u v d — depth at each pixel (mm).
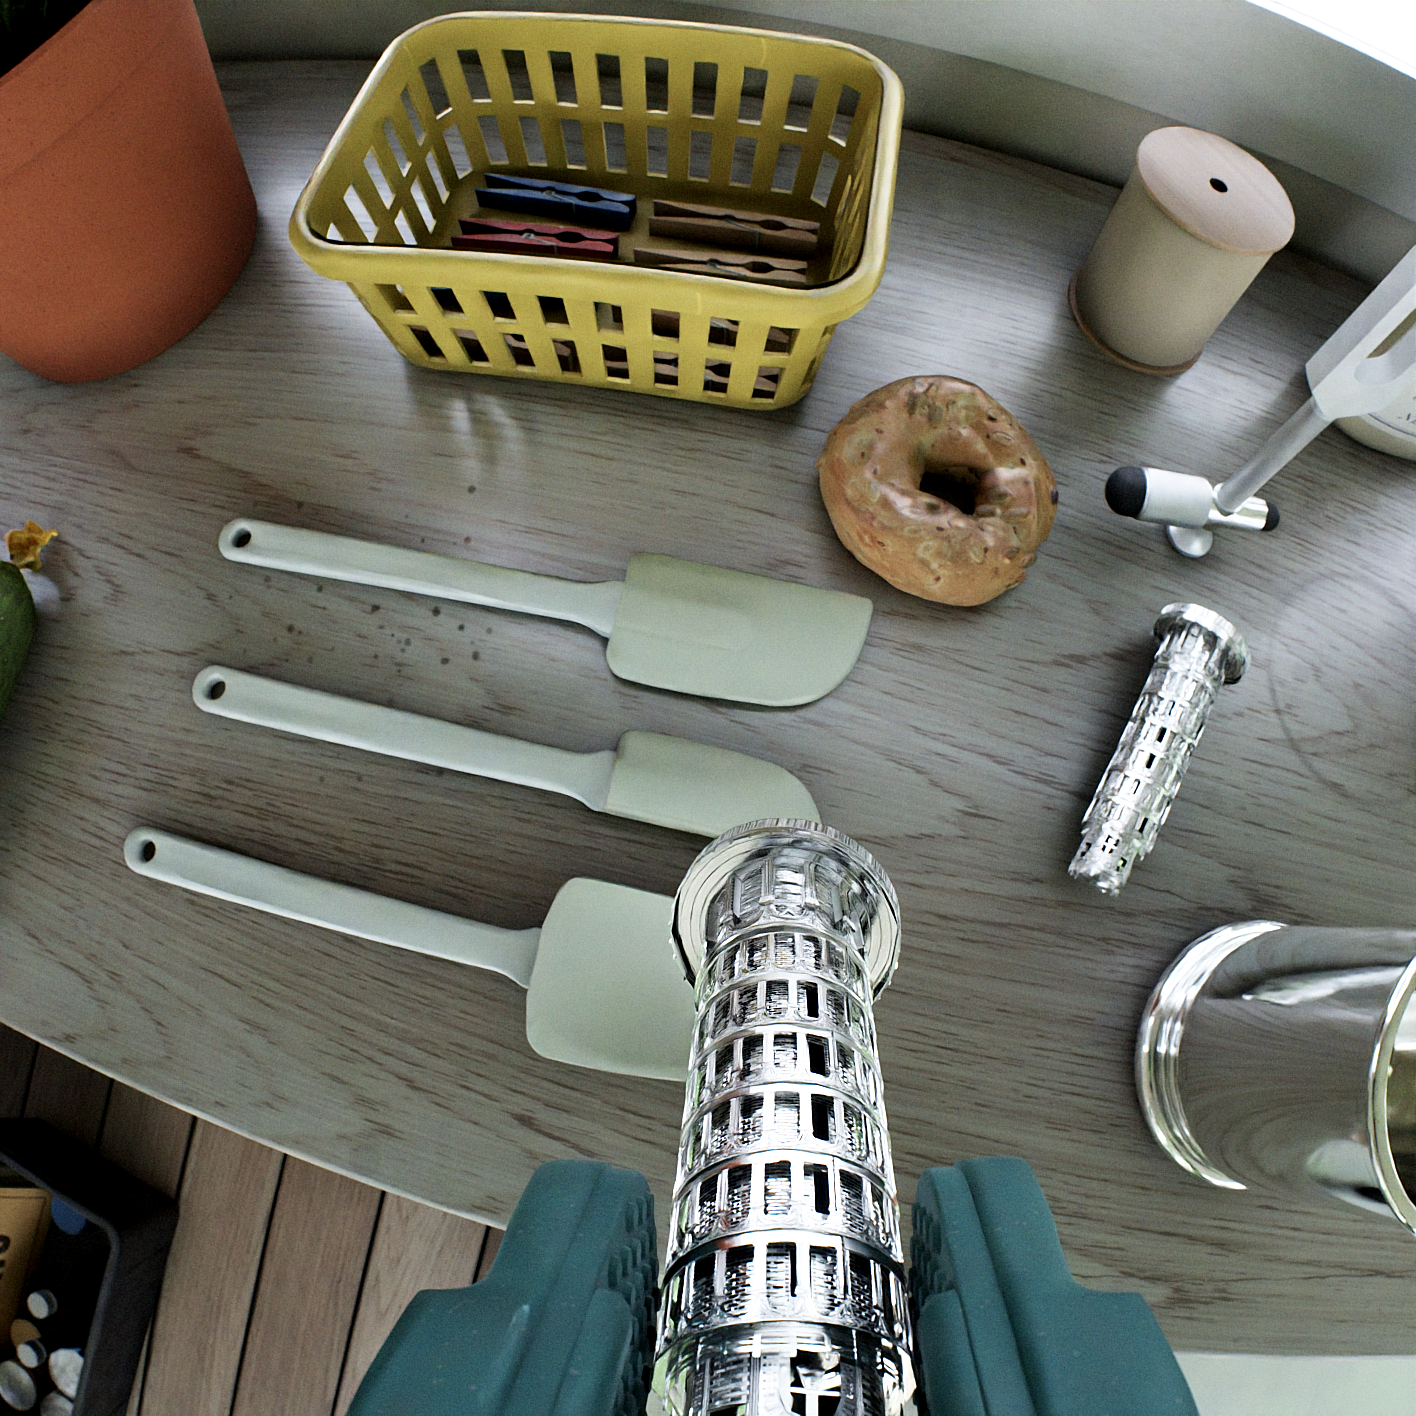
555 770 305
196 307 354
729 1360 72
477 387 353
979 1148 284
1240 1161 231
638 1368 74
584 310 290
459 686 322
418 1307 60
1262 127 330
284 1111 285
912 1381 75
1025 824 311
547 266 262
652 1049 278
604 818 311
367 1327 1009
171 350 362
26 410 356
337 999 295
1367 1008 187
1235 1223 274
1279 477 347
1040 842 309
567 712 320
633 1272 78
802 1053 105
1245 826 310
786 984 120
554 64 415
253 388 355
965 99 381
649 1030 281
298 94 405
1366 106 294
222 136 317
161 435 350
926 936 301
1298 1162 202
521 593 322
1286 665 326
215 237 338
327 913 294
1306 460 350
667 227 362
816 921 132
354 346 360
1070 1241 275
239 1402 973
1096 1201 278
